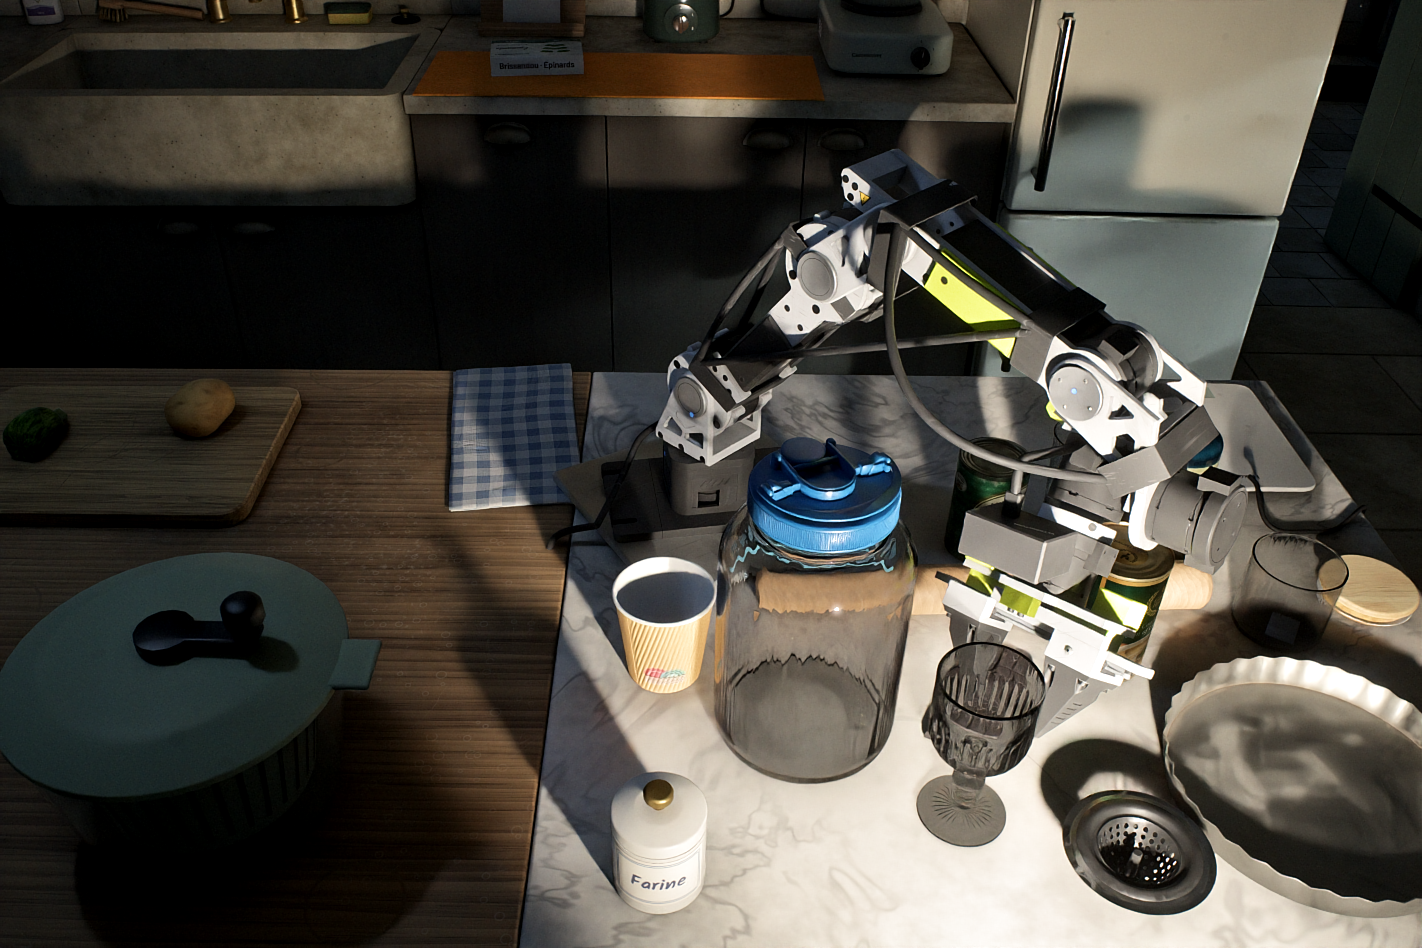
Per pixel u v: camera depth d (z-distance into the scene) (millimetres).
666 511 1221
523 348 2729
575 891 883
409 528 1230
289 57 2729
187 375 1469
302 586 929
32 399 1382
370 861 900
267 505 1257
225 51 2718
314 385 1454
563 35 2683
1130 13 2250
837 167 2480
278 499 1266
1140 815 911
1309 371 3335
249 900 869
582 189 2504
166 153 2402
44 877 880
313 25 2743
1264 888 892
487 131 2426
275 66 2740
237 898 870
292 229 2550
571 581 1167
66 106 2339
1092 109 2361
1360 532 1252
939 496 1291
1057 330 823
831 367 2765
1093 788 969
